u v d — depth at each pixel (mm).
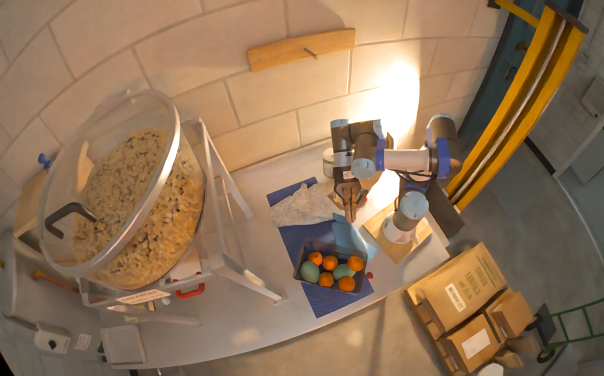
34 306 275
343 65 742
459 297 1160
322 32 603
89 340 537
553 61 588
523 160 2202
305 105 815
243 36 530
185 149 332
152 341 588
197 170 368
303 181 1000
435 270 1613
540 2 885
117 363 483
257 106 730
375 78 845
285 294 743
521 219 1805
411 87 965
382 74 841
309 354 1296
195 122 483
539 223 1762
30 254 385
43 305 333
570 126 1654
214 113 674
